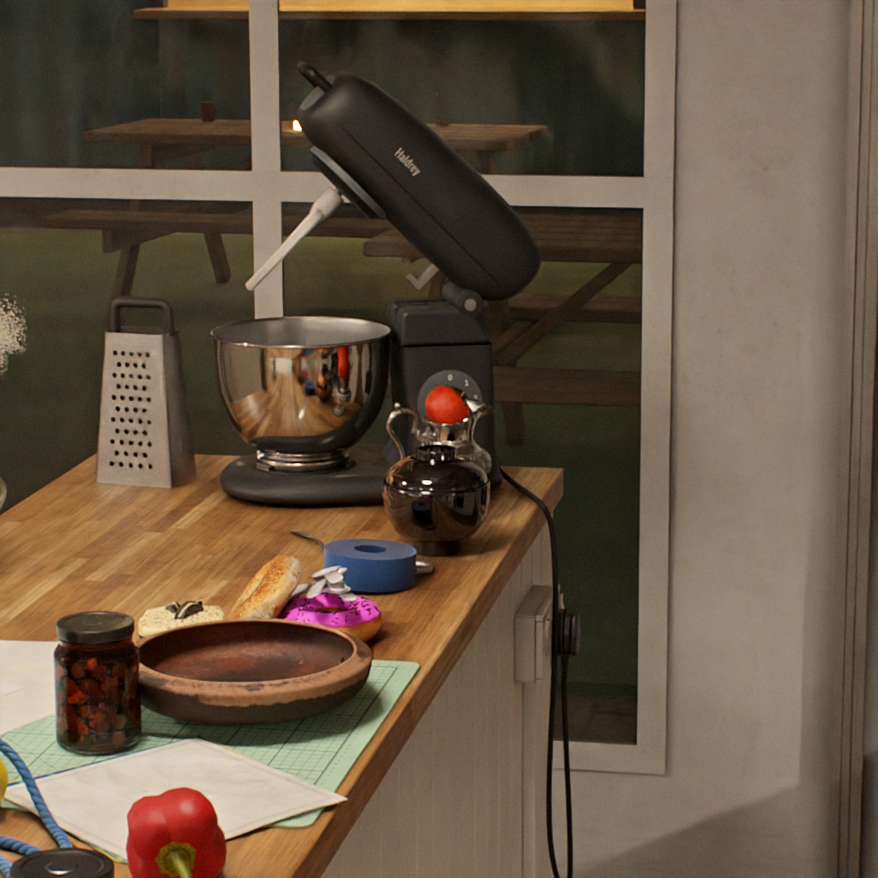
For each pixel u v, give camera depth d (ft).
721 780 12.677
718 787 12.688
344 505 10.037
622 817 12.811
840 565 12.126
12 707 7.458
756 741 12.599
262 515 9.877
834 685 12.251
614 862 12.867
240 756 6.994
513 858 9.955
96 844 6.361
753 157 12.021
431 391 9.649
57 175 12.685
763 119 11.976
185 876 5.936
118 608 8.562
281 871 6.203
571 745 12.764
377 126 9.841
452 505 9.086
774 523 12.354
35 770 6.920
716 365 12.264
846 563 12.121
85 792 6.713
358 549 8.877
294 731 7.240
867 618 12.360
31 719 7.353
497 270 10.073
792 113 11.940
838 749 12.311
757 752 12.610
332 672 7.211
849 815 12.370
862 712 12.251
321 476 10.038
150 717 7.372
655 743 12.677
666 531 12.446
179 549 9.354
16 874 5.226
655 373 12.298
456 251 10.024
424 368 10.101
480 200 9.998
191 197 12.573
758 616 12.465
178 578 8.945
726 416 12.303
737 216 12.094
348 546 8.853
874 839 12.576
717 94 12.001
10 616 8.470
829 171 11.962
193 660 7.694
